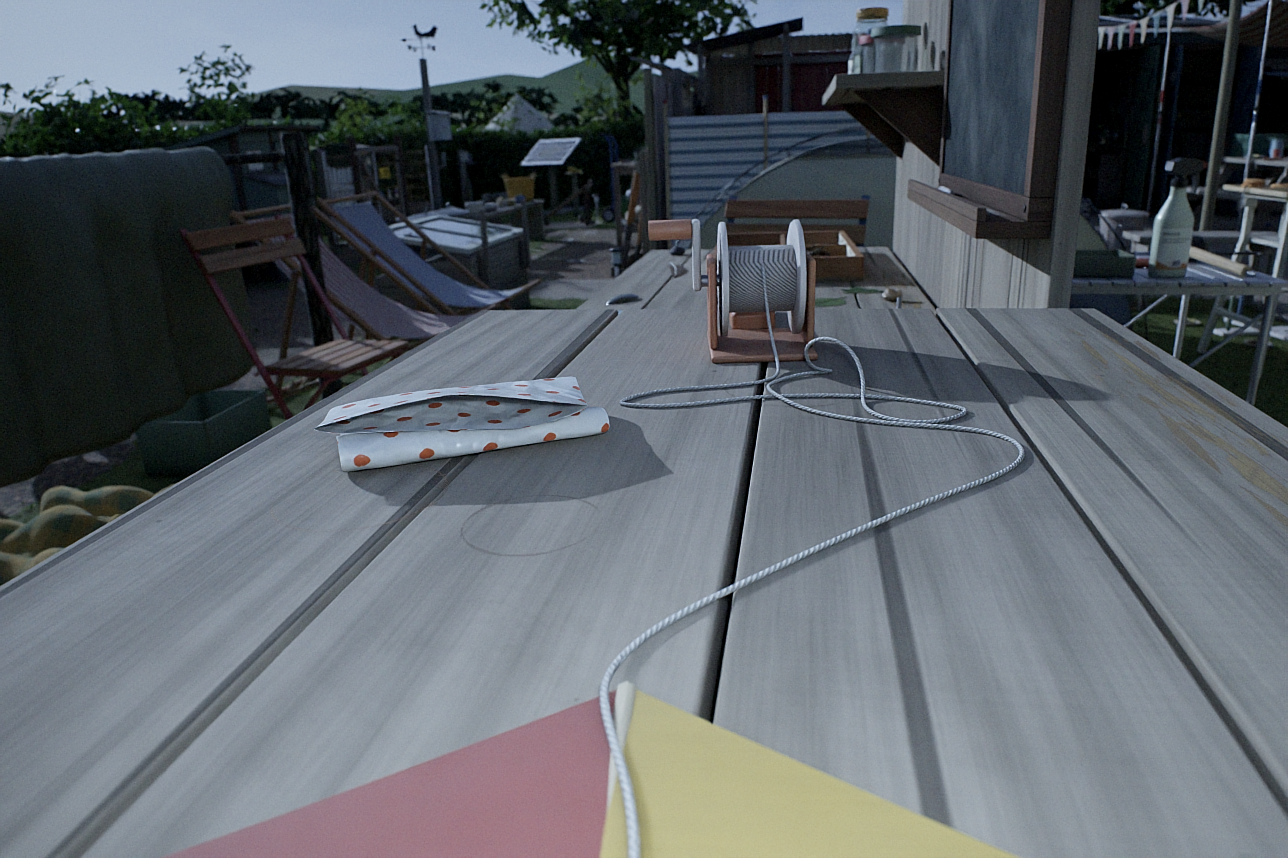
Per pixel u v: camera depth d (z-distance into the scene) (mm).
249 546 313
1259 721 197
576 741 197
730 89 9358
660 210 6551
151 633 256
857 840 165
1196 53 11719
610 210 11257
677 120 6284
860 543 297
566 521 324
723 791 179
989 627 243
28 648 250
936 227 1343
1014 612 250
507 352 591
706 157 6353
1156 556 277
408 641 249
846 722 206
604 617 257
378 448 374
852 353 468
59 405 2024
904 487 341
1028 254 797
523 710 216
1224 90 5462
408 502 347
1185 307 2306
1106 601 253
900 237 1824
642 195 6579
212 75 8750
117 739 208
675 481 357
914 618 249
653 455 388
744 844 165
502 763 191
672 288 1529
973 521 309
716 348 553
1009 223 726
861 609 256
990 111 880
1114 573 268
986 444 384
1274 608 243
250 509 346
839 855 161
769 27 8124
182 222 2419
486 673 232
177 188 2400
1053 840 168
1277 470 341
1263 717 198
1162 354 521
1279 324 4447
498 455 396
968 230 764
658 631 247
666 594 269
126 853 173
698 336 615
